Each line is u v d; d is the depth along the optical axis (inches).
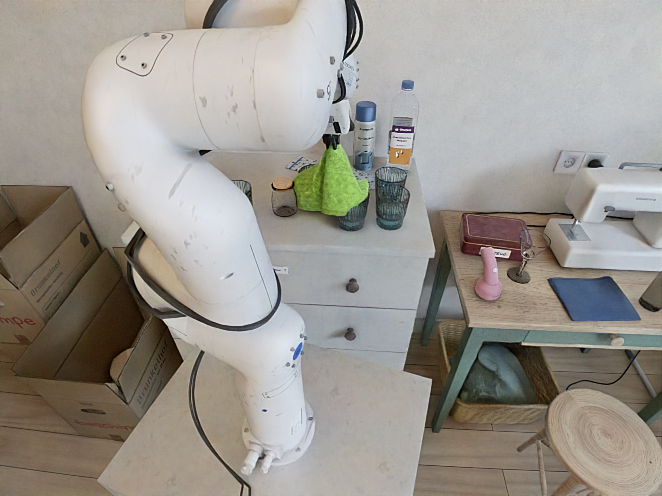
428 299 67.38
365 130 42.85
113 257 66.15
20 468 53.39
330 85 10.46
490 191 52.28
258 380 17.23
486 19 38.87
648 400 61.51
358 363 29.09
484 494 51.38
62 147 52.36
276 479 22.77
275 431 21.52
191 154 11.46
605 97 42.92
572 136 46.29
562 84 42.43
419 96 44.63
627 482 36.32
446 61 41.88
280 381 18.07
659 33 38.15
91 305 58.80
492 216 48.09
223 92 9.22
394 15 39.32
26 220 59.54
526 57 40.93
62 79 46.01
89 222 61.20
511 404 53.53
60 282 54.10
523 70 41.83
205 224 10.70
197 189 10.65
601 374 65.53
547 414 42.24
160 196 10.00
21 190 56.15
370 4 38.82
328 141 33.37
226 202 11.24
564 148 47.39
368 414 25.97
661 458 37.95
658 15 37.11
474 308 39.81
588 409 42.38
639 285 42.25
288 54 8.86
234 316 13.89
